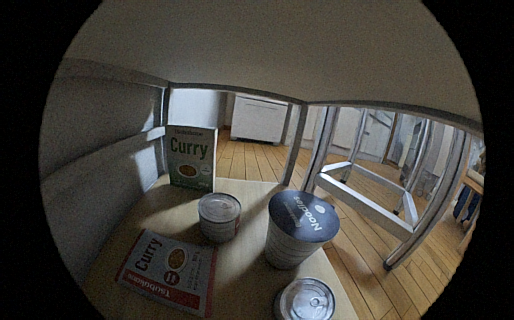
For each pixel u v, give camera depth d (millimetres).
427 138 263
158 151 309
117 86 111
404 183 798
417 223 136
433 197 110
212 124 1018
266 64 121
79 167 53
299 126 351
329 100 221
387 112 1546
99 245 68
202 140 263
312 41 59
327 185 361
